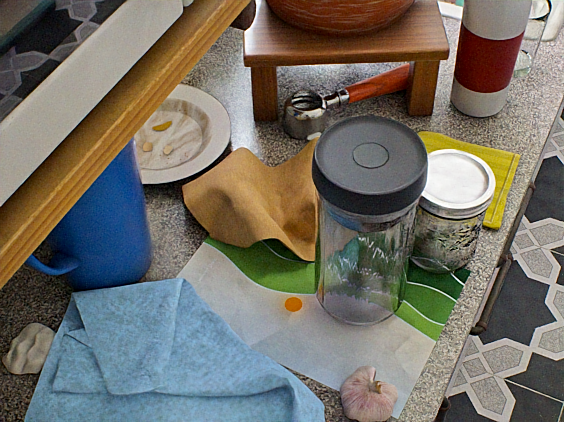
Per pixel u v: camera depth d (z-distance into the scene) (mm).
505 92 1103
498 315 1984
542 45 1224
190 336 897
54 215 510
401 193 734
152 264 968
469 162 899
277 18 1079
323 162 759
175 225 1007
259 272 958
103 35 511
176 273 959
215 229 983
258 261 968
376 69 1194
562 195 2233
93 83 518
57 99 489
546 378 1871
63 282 953
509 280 2051
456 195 867
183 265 967
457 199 863
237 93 1164
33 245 500
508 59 1048
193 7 624
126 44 538
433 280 946
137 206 876
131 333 894
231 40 1244
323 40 1047
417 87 1088
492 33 1012
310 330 905
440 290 937
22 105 463
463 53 1063
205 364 872
